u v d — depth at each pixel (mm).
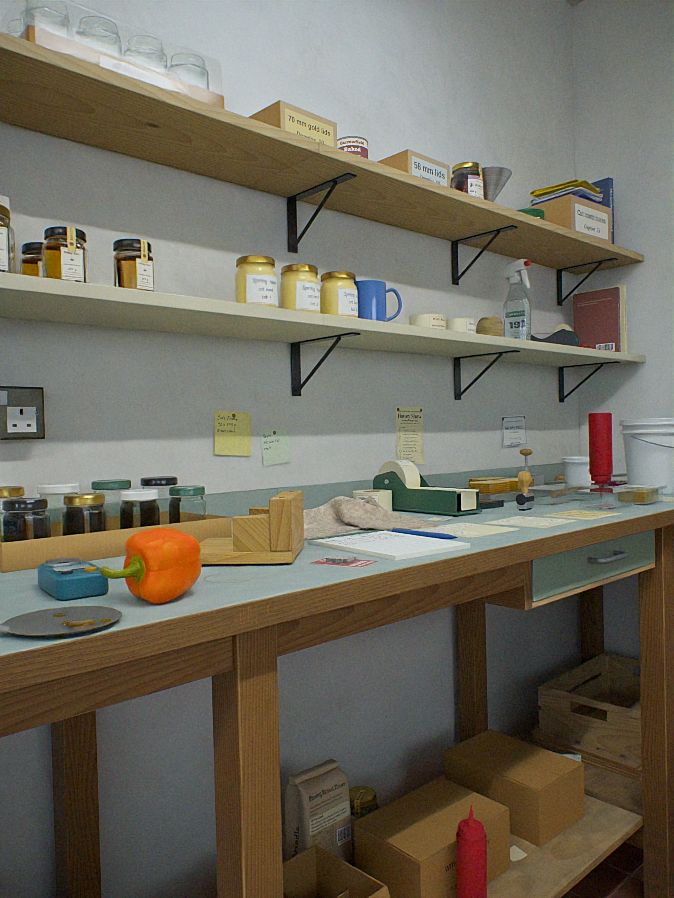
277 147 1292
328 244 1656
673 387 2211
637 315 2286
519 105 2202
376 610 938
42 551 974
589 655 2375
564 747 1894
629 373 2311
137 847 1325
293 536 955
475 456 2041
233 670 784
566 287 2390
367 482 1717
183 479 1395
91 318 1193
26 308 1089
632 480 1873
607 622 2394
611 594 2381
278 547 941
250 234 1505
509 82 2165
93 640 630
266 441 1528
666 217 2210
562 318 2373
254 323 1288
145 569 736
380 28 1778
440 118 1939
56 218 1227
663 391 2234
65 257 1036
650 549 1498
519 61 2202
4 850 1165
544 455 2294
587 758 1842
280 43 1562
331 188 1473
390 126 1803
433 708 1911
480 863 1239
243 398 1492
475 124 2047
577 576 1290
